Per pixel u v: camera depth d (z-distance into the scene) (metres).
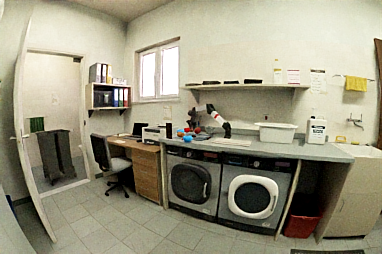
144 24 2.271
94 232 1.109
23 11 0.841
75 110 3.218
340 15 0.836
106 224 1.263
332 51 1.024
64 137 2.011
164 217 1.494
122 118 2.750
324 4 0.908
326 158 0.766
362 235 0.577
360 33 0.747
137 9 2.078
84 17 1.706
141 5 1.974
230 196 1.207
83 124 2.056
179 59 2.113
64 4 1.332
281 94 1.426
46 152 1.709
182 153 1.452
